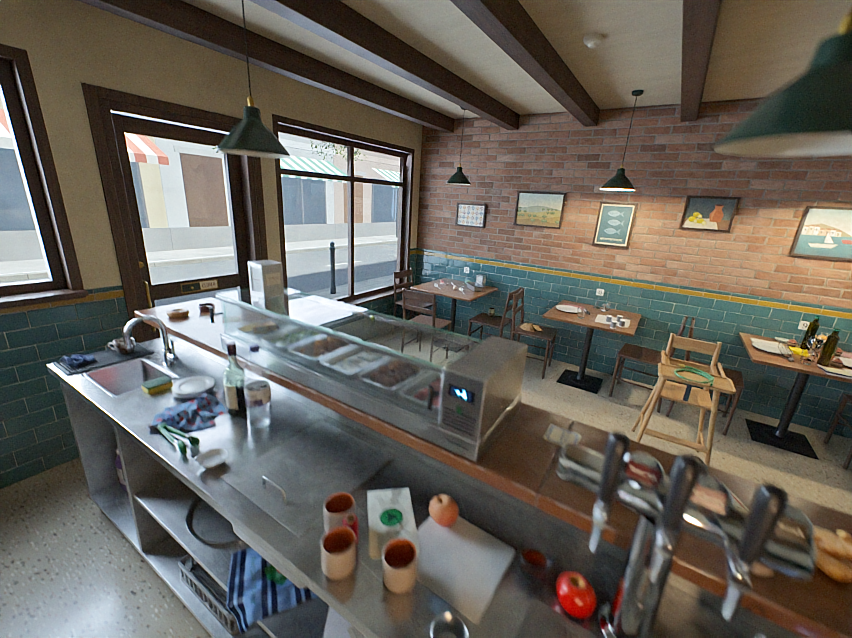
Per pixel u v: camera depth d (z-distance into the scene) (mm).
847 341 3146
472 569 927
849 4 1733
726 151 829
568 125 3888
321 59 2800
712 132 3303
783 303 3304
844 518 932
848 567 760
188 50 2519
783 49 2209
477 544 994
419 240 5191
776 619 718
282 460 1251
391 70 2465
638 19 1943
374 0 1908
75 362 1772
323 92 3453
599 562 970
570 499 928
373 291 4790
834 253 3065
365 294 4672
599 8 1857
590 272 4091
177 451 1274
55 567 1795
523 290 4242
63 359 1775
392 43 2298
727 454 2942
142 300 2593
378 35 2192
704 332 3655
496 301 4767
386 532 1013
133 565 1819
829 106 612
